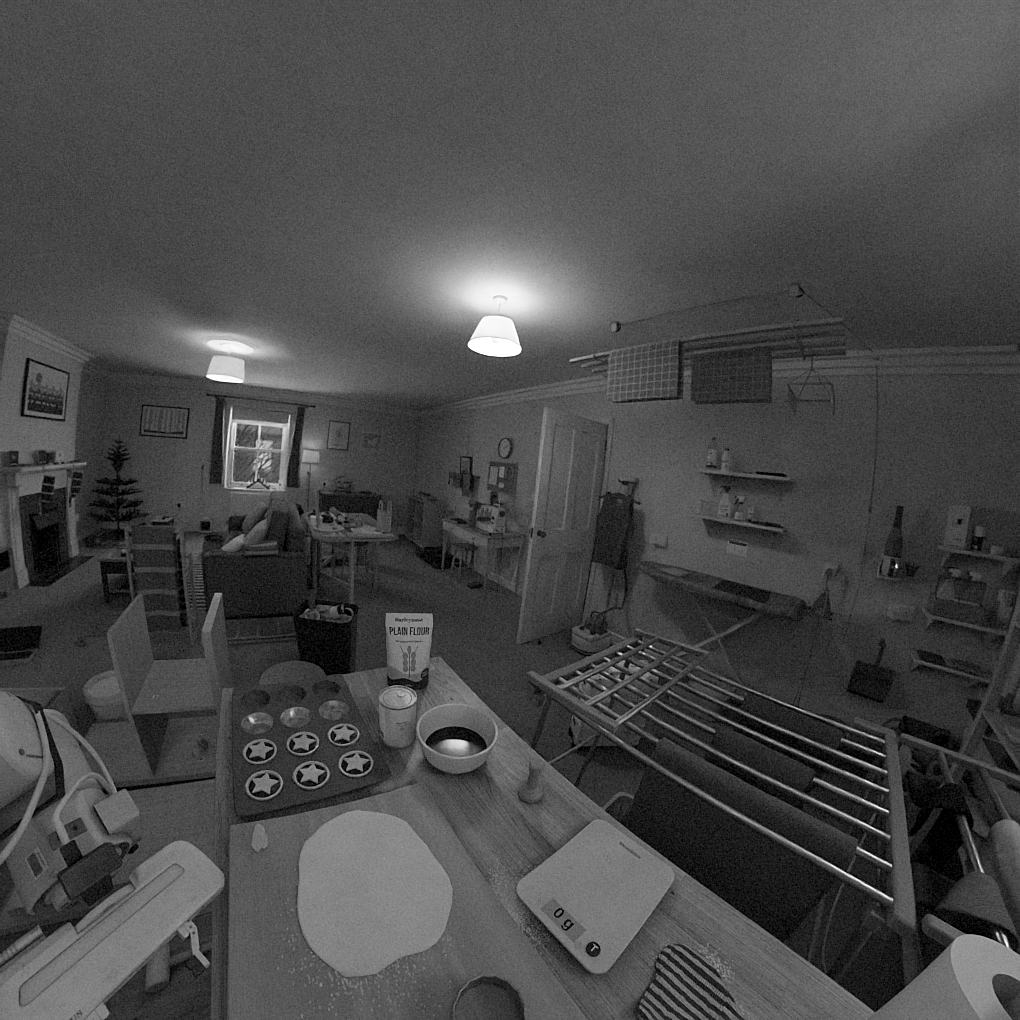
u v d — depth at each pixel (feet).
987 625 2.639
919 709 3.341
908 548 3.998
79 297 4.281
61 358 6.614
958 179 1.173
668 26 1.110
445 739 1.922
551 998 0.546
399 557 16.346
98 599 6.262
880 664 4.105
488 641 9.150
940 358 3.378
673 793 1.725
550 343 8.022
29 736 0.449
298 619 5.814
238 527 11.770
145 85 1.224
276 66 1.417
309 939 0.634
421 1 1.104
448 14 1.201
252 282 5.131
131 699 2.529
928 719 3.172
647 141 2.142
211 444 14.839
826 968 1.217
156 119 1.544
